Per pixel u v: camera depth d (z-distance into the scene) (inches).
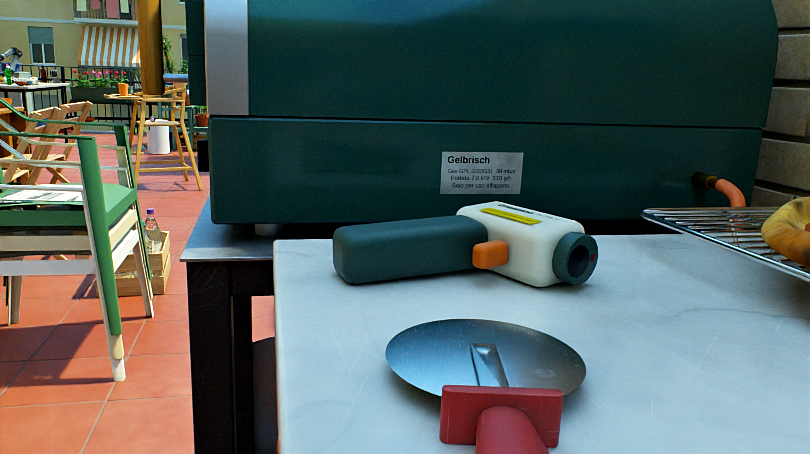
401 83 25.19
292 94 24.46
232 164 24.64
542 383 10.41
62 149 302.80
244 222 25.30
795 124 31.27
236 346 51.91
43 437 70.86
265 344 54.87
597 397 10.97
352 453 9.09
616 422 10.19
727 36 27.59
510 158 26.81
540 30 25.87
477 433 8.73
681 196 28.90
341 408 10.29
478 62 25.60
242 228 28.05
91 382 83.45
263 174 24.97
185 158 288.82
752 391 11.41
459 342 11.89
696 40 27.32
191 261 23.46
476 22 25.31
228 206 24.99
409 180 26.20
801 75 30.89
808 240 14.77
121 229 89.27
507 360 11.21
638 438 9.76
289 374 11.37
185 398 80.34
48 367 87.08
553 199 27.68
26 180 135.97
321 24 24.12
